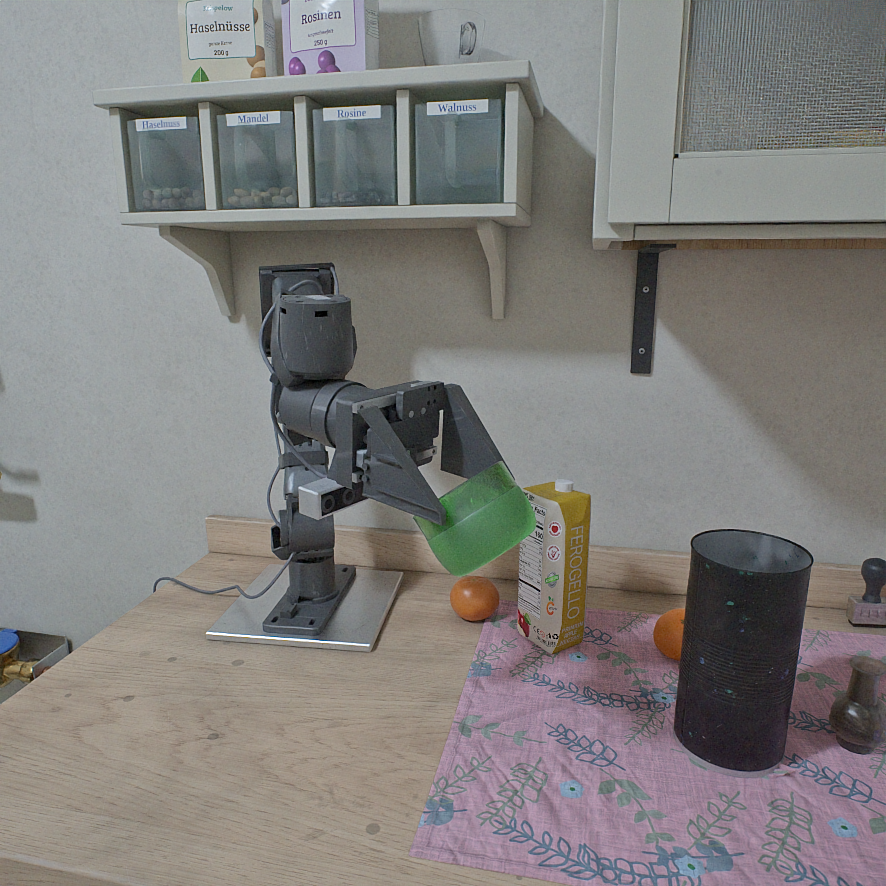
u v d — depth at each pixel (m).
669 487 0.950
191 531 1.137
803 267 0.849
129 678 0.767
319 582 0.896
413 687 0.751
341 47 0.805
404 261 0.954
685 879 0.509
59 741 0.662
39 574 1.229
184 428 1.093
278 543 0.904
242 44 0.841
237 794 0.596
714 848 0.537
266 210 0.793
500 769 0.624
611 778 0.612
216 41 0.842
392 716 0.702
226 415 1.071
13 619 1.269
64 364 1.113
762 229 0.572
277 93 0.748
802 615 0.588
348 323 0.583
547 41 0.850
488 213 0.741
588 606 0.932
